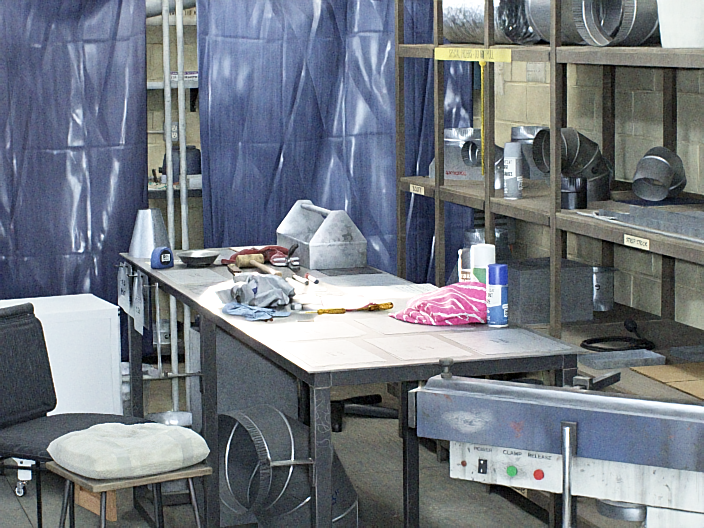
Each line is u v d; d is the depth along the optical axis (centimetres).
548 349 434.5
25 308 576.4
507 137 826.2
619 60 537.0
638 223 548.2
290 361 425.9
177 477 477.6
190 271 582.4
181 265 598.3
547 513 628.5
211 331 523.7
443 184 692.5
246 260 587.6
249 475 595.6
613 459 374.7
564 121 752.4
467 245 720.5
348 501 584.3
